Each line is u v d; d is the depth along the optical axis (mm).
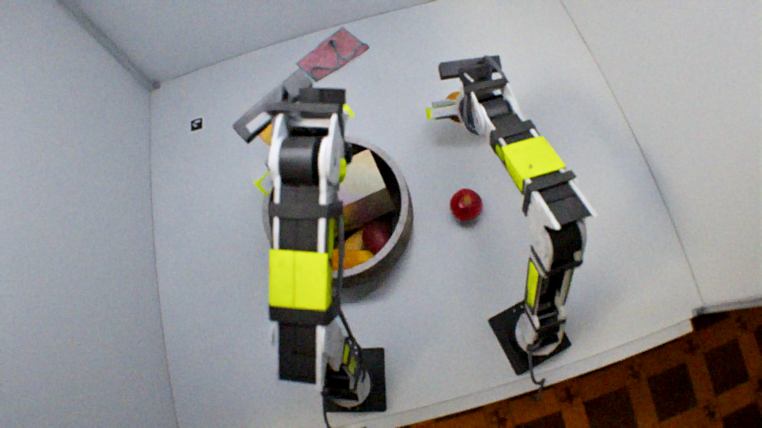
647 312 855
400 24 1152
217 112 1126
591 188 954
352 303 933
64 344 626
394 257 828
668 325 840
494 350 871
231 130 1103
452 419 1515
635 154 968
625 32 884
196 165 1082
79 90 831
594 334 857
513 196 969
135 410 759
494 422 1495
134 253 928
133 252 925
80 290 710
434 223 969
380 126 1058
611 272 892
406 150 1031
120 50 1010
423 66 1100
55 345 604
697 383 1433
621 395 1465
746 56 562
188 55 1117
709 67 657
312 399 878
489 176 989
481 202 902
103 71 943
